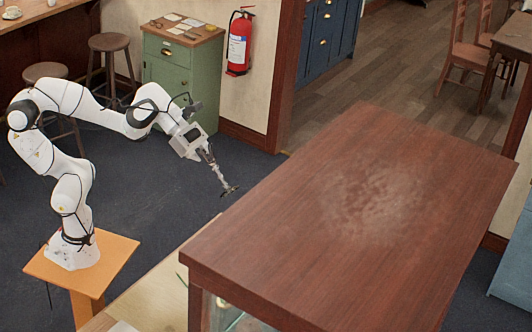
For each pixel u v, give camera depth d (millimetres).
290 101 4391
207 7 4261
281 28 3990
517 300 3436
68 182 2062
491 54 5008
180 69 4168
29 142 1999
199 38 4069
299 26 4057
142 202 3934
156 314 2027
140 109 1999
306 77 5304
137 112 1995
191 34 4114
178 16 4335
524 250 3226
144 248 3587
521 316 3388
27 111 1901
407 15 7349
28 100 1910
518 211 3635
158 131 4644
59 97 1934
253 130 4528
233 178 4243
